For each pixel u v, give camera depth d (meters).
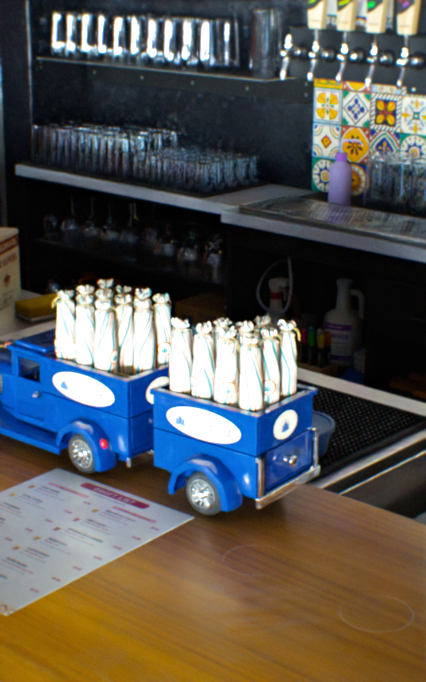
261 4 4.069
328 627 1.198
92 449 1.502
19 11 4.454
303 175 4.108
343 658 1.146
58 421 1.566
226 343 1.386
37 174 4.452
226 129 4.287
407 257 3.370
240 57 4.176
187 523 1.408
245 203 3.890
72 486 1.498
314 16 3.671
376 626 1.200
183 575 1.293
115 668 1.128
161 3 4.360
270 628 1.195
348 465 1.971
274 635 1.183
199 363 1.411
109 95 4.633
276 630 1.192
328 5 3.888
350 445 2.041
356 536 1.380
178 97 4.404
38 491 1.484
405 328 3.430
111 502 1.457
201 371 1.411
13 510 1.435
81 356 1.526
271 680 1.111
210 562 1.321
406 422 2.139
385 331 3.477
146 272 4.694
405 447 2.049
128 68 4.529
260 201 3.824
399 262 3.422
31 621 1.205
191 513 1.433
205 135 4.358
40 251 4.670
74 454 1.540
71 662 1.137
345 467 1.964
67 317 1.536
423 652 1.157
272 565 1.315
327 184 4.042
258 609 1.229
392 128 3.829
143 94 4.515
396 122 3.815
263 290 3.983
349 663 1.138
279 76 3.888
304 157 4.089
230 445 1.396
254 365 1.370
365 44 3.668
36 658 1.143
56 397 1.558
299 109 4.059
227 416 1.389
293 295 3.802
